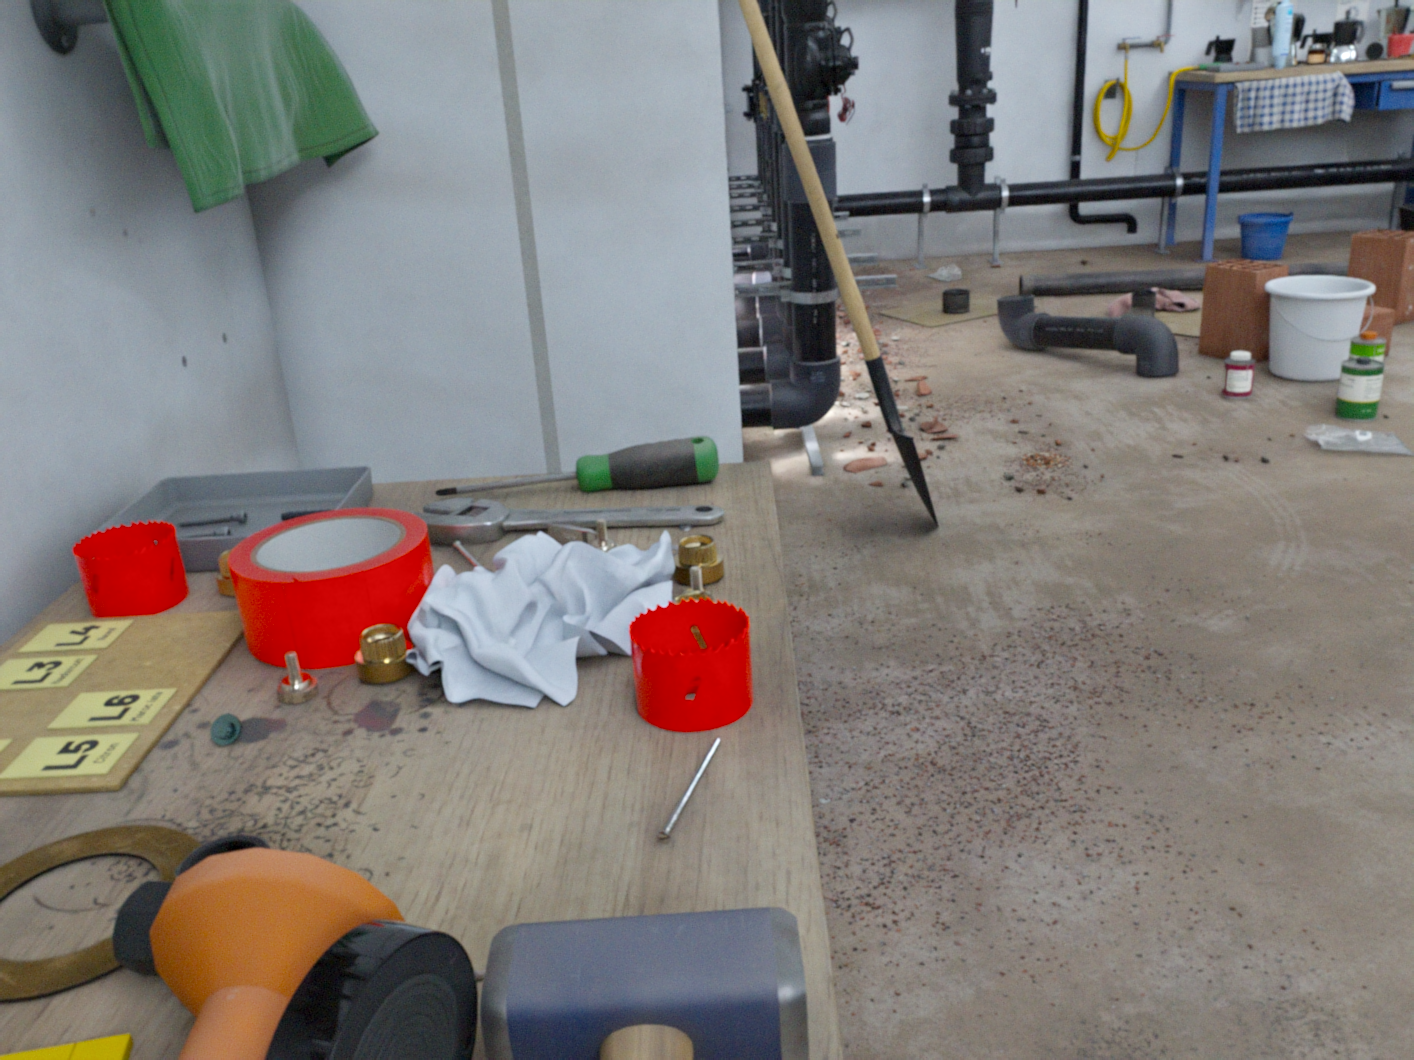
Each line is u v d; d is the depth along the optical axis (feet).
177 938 1.168
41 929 1.479
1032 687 6.889
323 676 2.052
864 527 9.300
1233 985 4.682
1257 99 17.221
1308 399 11.586
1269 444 10.463
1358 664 6.889
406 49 3.547
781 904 1.433
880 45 19.052
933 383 12.981
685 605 1.925
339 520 2.292
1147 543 8.667
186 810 1.700
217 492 2.886
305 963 1.148
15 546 2.434
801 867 1.494
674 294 3.804
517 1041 1.145
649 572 2.146
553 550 2.181
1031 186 18.496
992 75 17.984
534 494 2.841
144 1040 1.295
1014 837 5.626
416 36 3.534
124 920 1.352
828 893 5.343
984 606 7.894
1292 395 11.739
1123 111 18.948
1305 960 4.780
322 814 1.669
